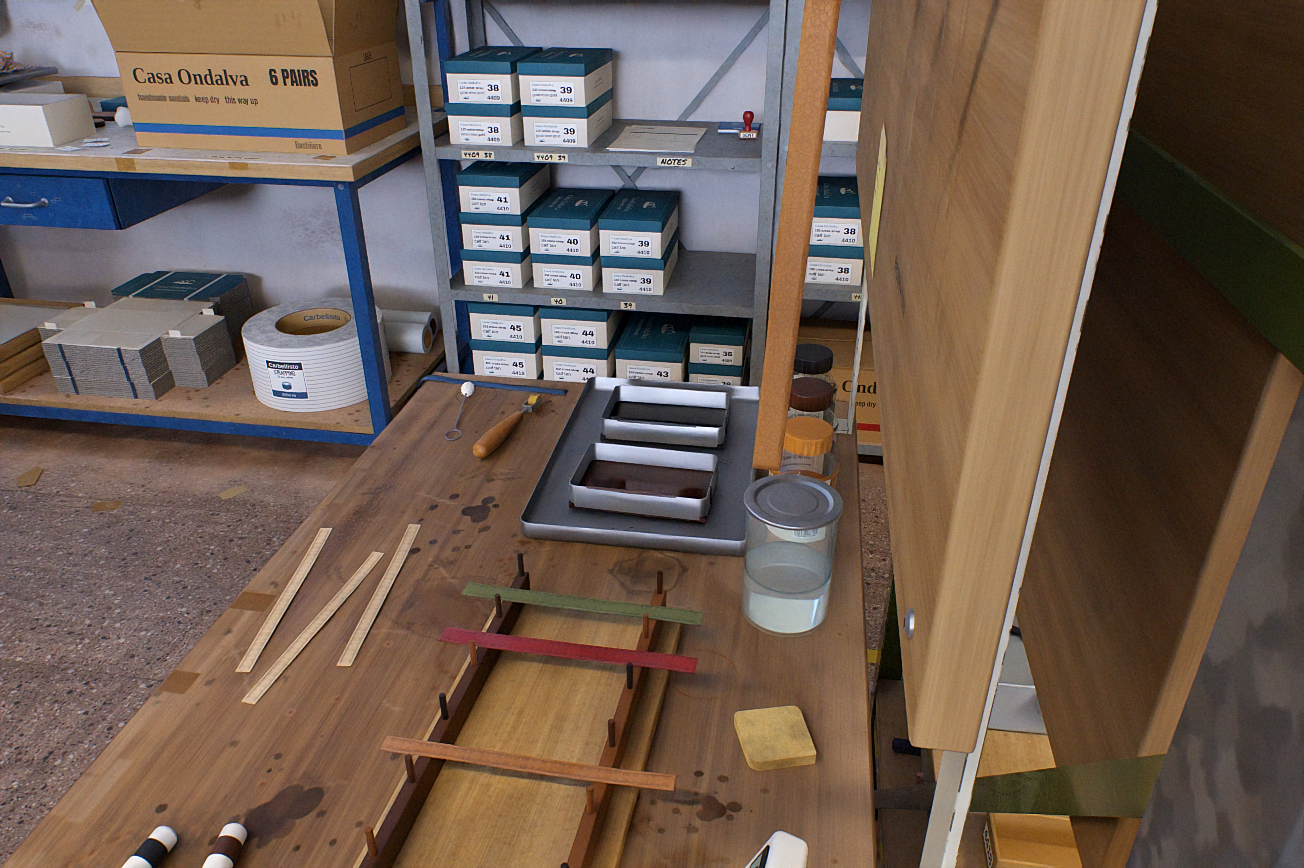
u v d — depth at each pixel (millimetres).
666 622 780
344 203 2191
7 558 2319
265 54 2119
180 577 2250
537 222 2460
